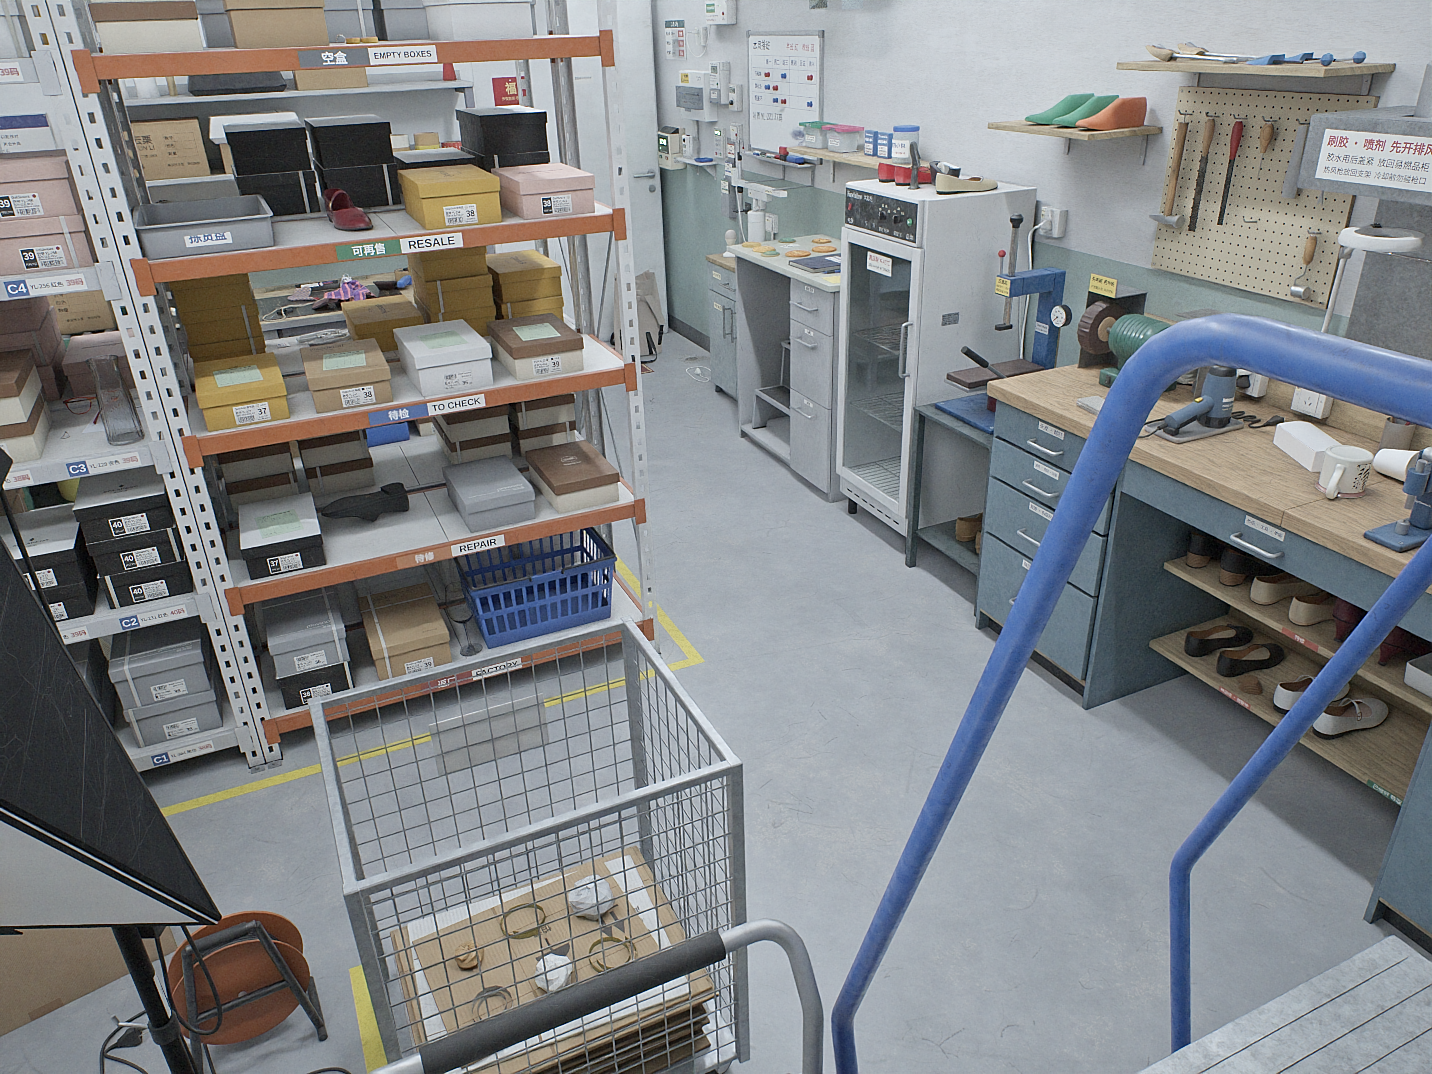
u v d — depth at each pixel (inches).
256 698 110.32
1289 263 105.26
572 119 116.34
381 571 110.71
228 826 105.01
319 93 167.45
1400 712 104.58
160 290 105.69
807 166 185.16
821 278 157.07
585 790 108.27
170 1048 56.81
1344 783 105.71
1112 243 126.84
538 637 125.96
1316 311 104.42
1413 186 82.00
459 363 106.83
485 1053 37.11
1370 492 89.23
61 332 159.64
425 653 118.56
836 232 184.19
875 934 38.16
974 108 144.27
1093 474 22.67
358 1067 80.22
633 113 237.96
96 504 97.59
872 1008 83.56
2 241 86.10
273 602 118.24
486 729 77.53
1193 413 101.60
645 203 247.56
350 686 116.08
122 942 53.04
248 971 78.59
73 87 82.93
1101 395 113.36
